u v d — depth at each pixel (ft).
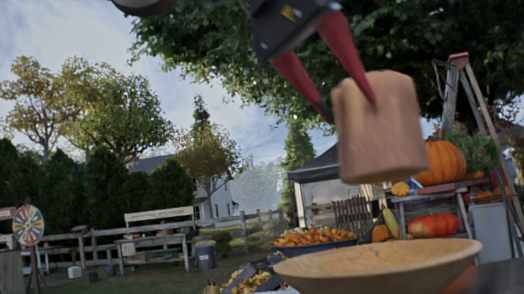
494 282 2.362
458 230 8.670
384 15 21.048
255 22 1.393
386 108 1.274
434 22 16.567
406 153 1.230
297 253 14.959
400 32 18.418
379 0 17.845
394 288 1.858
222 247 35.534
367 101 1.296
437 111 30.944
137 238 31.325
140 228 39.241
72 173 46.822
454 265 1.845
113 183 43.744
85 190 45.225
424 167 1.253
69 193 43.548
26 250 37.496
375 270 1.843
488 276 2.547
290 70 1.444
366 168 1.257
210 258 29.816
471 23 21.411
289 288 11.682
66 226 42.401
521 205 13.728
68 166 48.136
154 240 30.595
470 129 25.965
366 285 1.869
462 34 20.899
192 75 33.044
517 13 19.807
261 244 42.517
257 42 1.443
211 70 36.863
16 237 22.594
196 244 51.677
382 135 1.254
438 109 30.477
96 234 40.081
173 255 34.435
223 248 35.123
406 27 17.508
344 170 1.349
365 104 1.298
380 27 19.512
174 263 34.346
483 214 15.879
